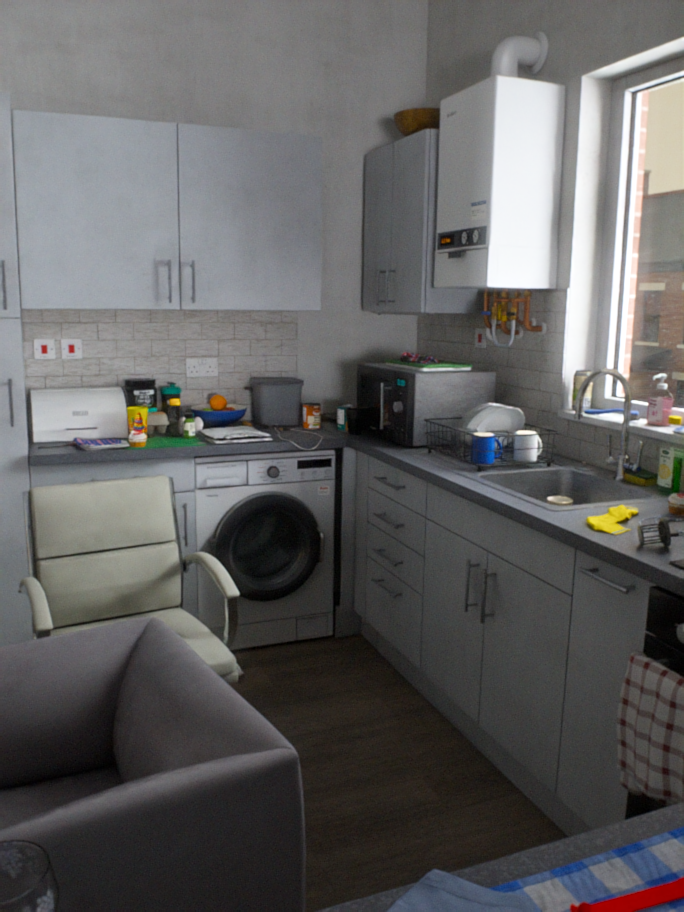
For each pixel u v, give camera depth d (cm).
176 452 296.2
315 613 340.4
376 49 359.4
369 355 386.2
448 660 263.2
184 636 231.0
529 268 284.1
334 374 381.1
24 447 279.1
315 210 328.8
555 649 207.6
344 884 197.6
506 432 282.6
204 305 318.8
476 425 287.2
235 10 333.1
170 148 302.7
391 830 218.9
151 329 343.9
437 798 233.8
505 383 323.5
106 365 339.5
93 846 111.2
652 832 81.2
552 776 211.7
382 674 313.3
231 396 362.9
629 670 166.3
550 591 208.4
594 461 274.9
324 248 367.7
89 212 296.0
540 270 286.0
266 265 325.3
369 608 323.8
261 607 330.3
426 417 299.2
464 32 337.0
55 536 238.4
